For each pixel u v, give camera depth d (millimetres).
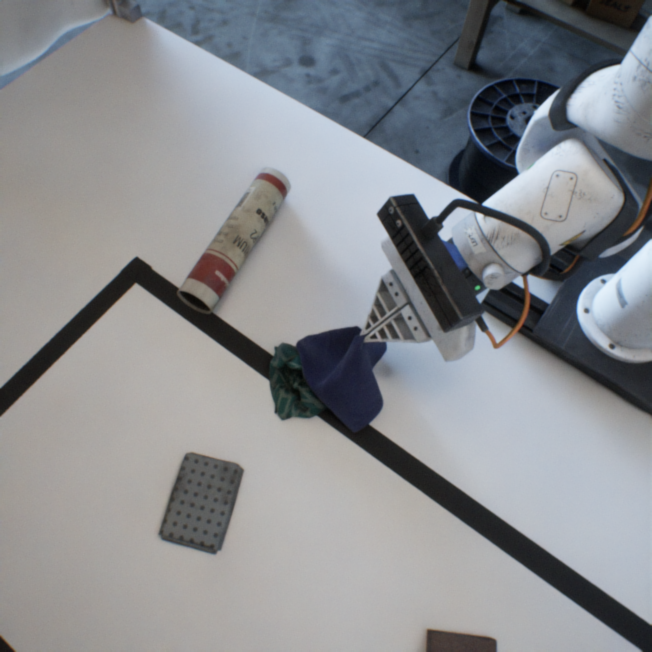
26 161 833
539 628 571
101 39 958
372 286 748
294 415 659
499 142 1591
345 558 598
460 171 1818
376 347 671
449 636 545
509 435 662
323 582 587
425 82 2101
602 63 412
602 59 2188
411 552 602
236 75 923
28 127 864
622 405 681
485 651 539
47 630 560
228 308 729
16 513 610
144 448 646
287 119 881
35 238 772
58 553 593
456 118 2021
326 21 2249
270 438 654
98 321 717
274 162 841
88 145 849
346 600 580
